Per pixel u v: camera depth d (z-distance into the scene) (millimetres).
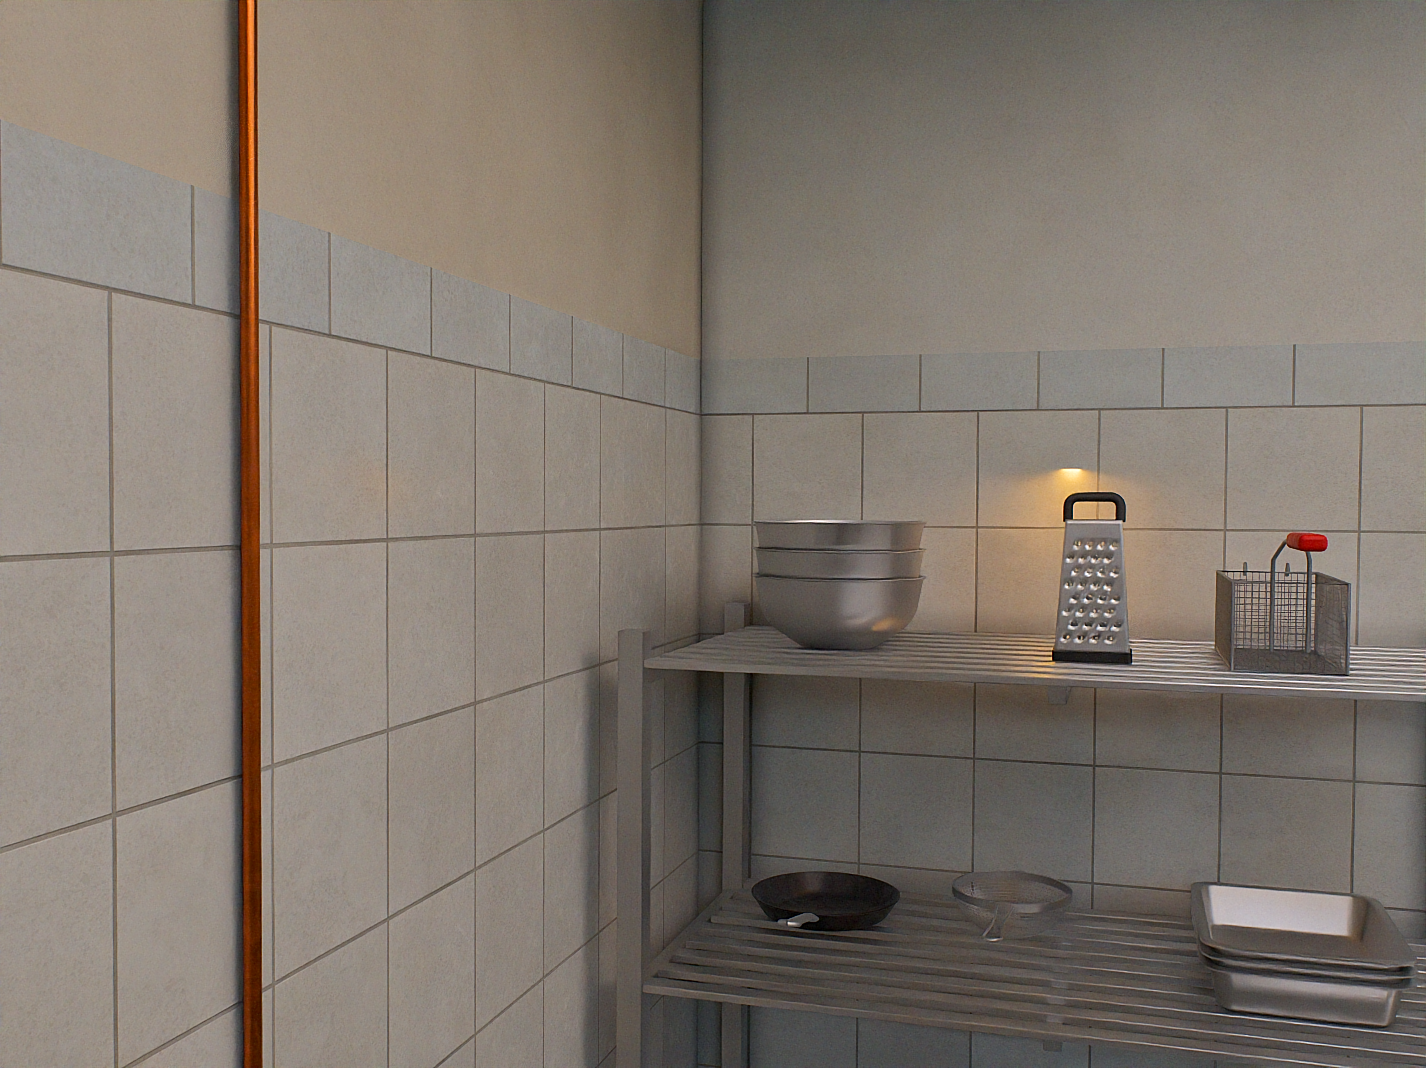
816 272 2373
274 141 1206
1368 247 2115
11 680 925
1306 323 2145
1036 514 2273
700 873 2466
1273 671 1759
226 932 1154
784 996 1847
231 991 1162
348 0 1318
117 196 1019
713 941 2076
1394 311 2107
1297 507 2154
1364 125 2112
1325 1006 1755
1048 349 2262
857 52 2341
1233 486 2181
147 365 1050
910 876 2353
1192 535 2202
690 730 2407
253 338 1148
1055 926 2175
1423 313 2095
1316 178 2134
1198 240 2188
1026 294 2270
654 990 1885
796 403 2391
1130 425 2225
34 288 940
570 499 1865
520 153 1698
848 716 2377
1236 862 2196
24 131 932
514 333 1689
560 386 1826
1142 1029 1758
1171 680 1688
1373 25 2104
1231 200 2172
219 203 1134
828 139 2361
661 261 2225
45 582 953
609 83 1988
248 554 1152
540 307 1764
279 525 1218
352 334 1333
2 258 915
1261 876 2186
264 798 1203
